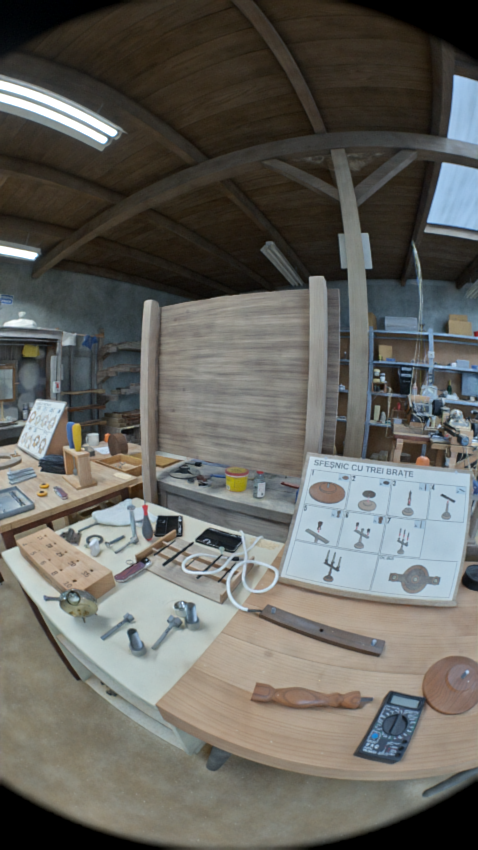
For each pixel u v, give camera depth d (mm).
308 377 845
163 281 4472
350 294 1026
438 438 2400
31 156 797
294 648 364
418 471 541
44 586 456
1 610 898
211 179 1285
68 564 503
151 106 717
